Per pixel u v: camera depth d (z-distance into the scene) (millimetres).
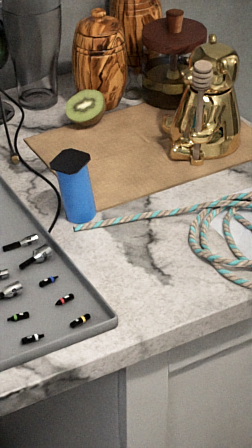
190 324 1080
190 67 1275
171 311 1092
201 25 1415
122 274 1148
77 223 1229
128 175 1306
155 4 1453
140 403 1151
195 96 1293
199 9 1607
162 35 1395
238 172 1307
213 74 1259
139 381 1127
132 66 1506
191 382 1190
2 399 1005
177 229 1212
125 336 1063
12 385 1012
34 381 1016
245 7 1650
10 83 1517
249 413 1287
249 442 1326
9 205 1263
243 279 1118
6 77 1508
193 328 1086
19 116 1452
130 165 1325
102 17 1385
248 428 1305
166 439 1232
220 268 1137
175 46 1369
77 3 1494
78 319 1073
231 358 1200
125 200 1260
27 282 1138
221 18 1639
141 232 1211
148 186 1283
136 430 1176
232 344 1171
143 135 1385
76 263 1168
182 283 1130
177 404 1201
